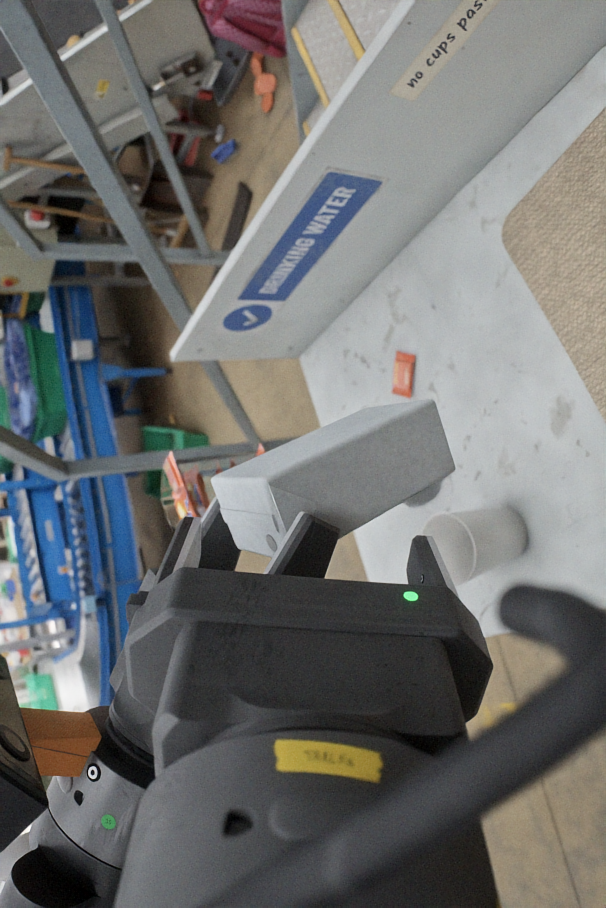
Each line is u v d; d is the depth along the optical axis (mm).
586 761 1518
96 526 3166
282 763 121
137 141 3656
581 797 1533
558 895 1607
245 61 2589
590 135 498
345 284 762
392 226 668
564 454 567
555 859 1612
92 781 255
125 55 1332
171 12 2237
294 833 105
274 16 2131
